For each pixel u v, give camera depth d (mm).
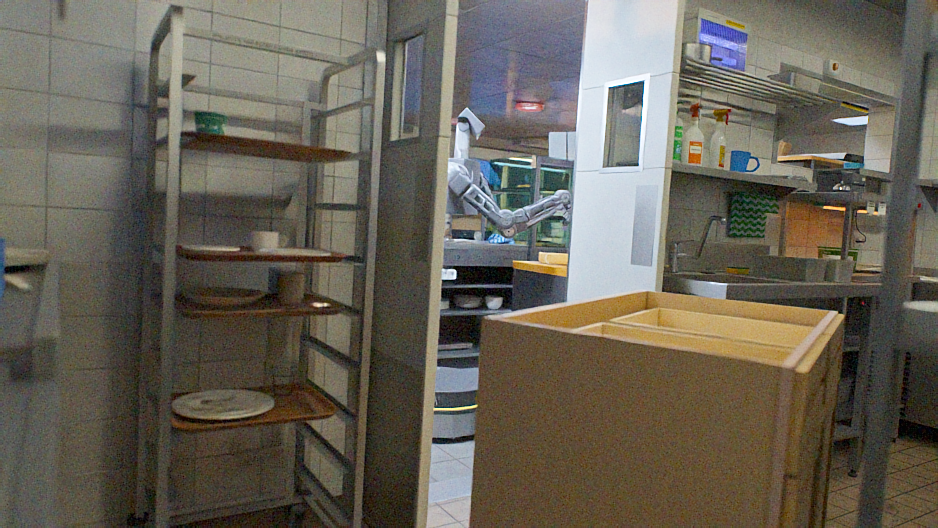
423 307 1957
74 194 1771
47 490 503
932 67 4143
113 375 1859
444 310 4726
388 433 2142
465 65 6049
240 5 1956
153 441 1930
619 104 2811
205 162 1941
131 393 1888
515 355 1356
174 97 1441
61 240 1764
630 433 1224
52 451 582
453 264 4525
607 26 2684
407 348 2041
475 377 3409
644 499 1211
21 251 1656
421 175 1982
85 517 1851
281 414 1765
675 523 1181
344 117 2159
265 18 1998
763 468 1098
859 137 10737
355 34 2155
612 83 2649
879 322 948
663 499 1192
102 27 1773
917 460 3314
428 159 1946
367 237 1720
